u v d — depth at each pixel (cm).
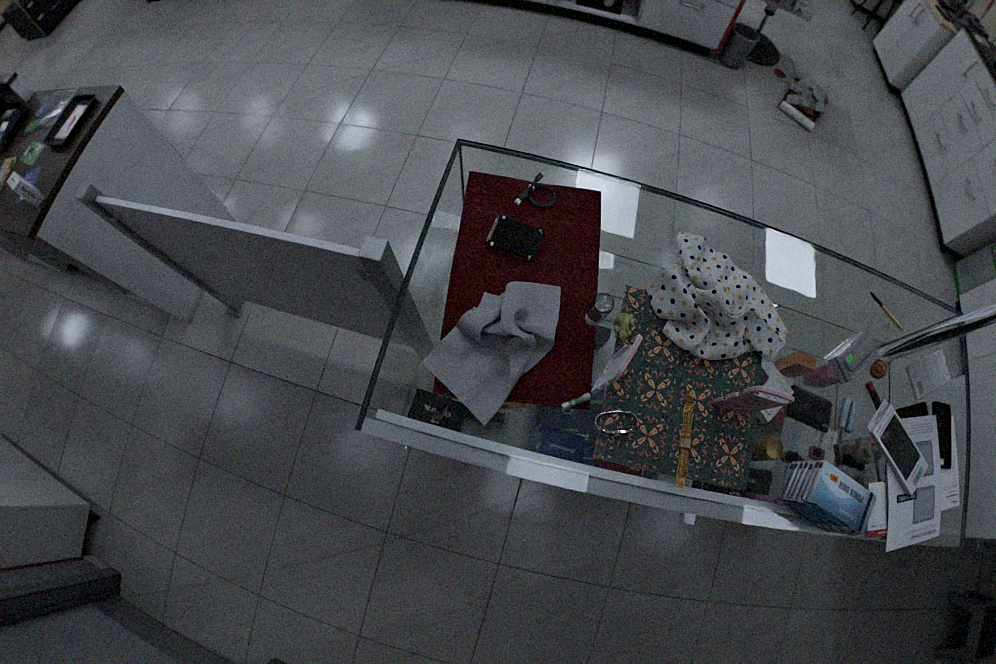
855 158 218.3
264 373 173.8
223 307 181.7
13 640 76.3
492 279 81.6
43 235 93.4
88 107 99.2
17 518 104.4
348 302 121.6
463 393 74.9
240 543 153.2
